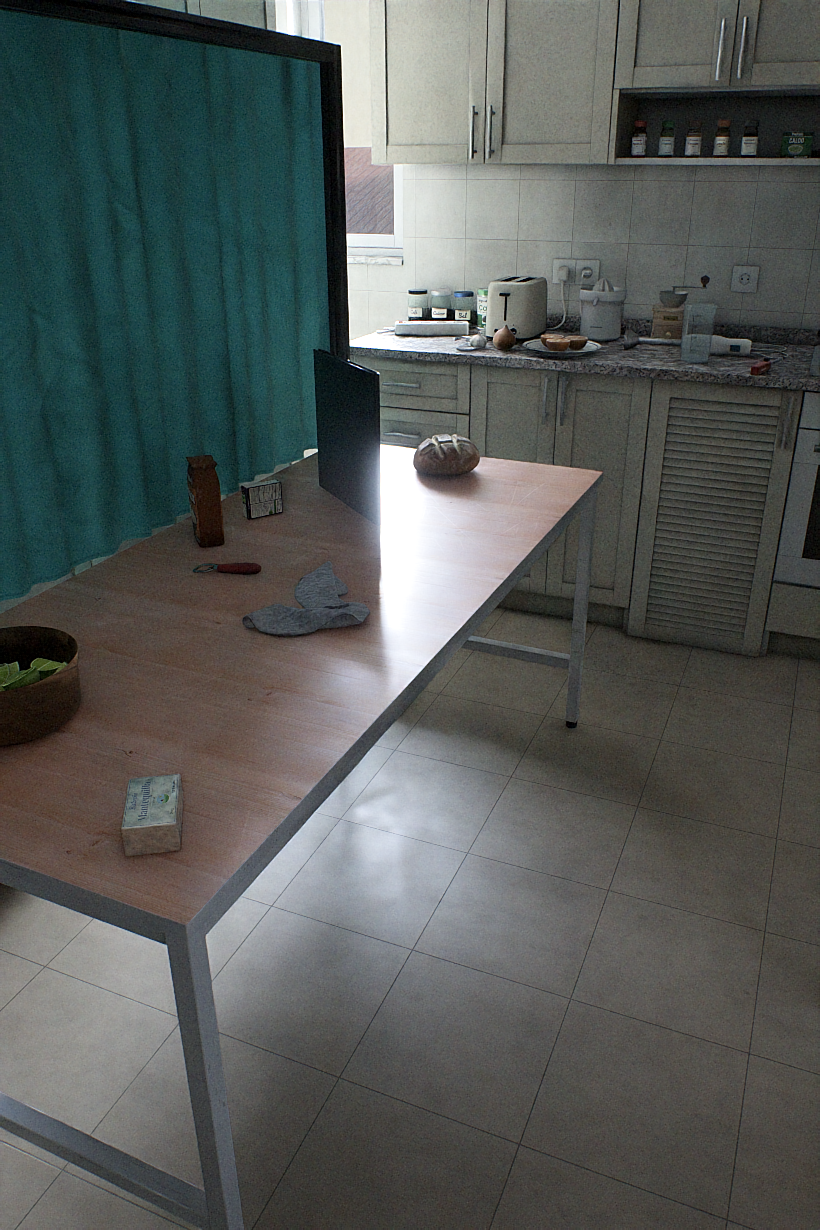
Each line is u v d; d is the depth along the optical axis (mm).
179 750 1281
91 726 1336
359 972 1899
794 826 2311
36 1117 1368
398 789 2455
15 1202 1472
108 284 1794
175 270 1951
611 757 2584
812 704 2831
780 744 2637
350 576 1817
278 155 2216
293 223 2341
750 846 2244
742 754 2594
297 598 1709
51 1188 1493
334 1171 1520
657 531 3068
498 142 3023
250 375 2300
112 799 1182
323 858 2212
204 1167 1187
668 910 2053
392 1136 1576
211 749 1283
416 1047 1736
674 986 1863
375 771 2528
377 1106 1627
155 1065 1702
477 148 3055
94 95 1673
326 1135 1578
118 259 1805
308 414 2581
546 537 2026
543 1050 1729
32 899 2089
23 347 1638
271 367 2377
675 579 3108
